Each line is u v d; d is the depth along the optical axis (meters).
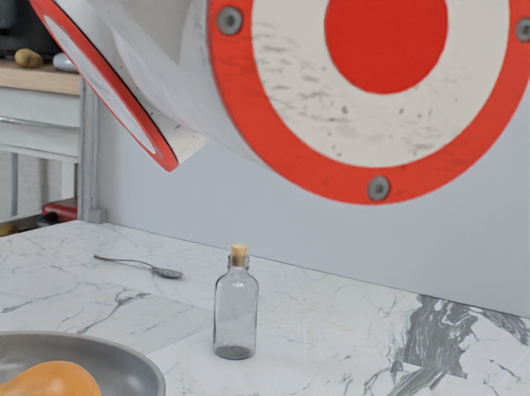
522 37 0.208
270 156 0.192
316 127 0.194
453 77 0.203
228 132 0.202
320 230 1.098
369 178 0.201
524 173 0.951
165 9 0.199
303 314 0.948
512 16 0.206
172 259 1.123
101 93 0.339
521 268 0.967
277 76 0.189
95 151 1.275
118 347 0.715
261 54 0.187
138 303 0.954
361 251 1.071
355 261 1.077
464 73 0.204
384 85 0.197
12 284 0.991
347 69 0.194
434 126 0.204
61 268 1.060
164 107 0.264
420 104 0.202
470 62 0.204
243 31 0.184
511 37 0.207
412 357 0.844
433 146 0.205
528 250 0.960
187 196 1.203
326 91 0.193
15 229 1.915
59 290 0.981
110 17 0.213
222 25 0.182
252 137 0.190
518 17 0.206
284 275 1.082
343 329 0.910
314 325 0.917
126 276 1.044
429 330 0.919
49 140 1.673
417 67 0.199
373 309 0.975
